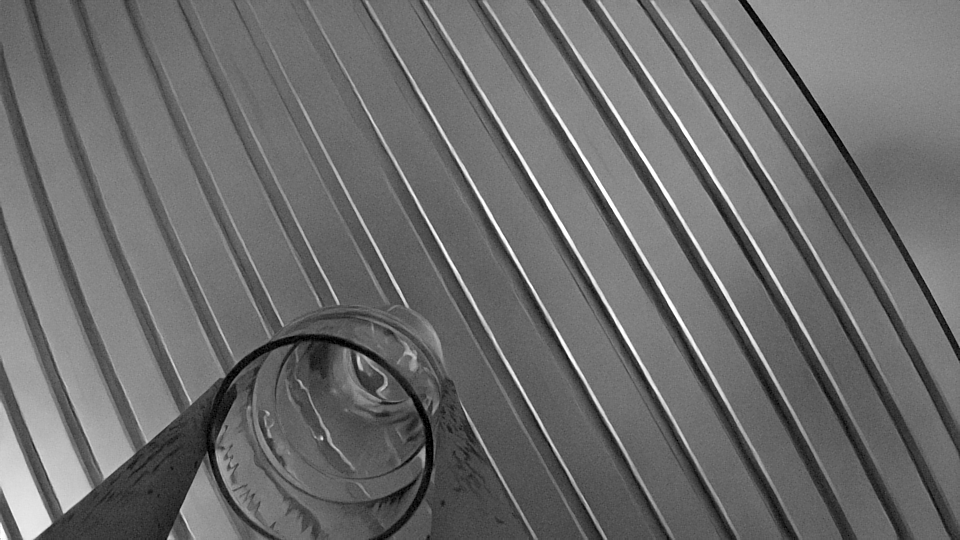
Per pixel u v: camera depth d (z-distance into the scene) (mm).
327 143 341
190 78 343
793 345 337
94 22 347
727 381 331
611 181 347
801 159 364
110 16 348
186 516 303
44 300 317
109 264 323
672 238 343
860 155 350
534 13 363
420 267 332
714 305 338
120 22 347
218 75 357
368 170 340
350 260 331
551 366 327
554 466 330
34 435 304
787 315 348
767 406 330
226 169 335
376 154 354
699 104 358
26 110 335
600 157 349
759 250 345
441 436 155
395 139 344
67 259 333
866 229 351
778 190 352
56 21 346
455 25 358
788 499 322
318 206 335
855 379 335
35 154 330
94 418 308
